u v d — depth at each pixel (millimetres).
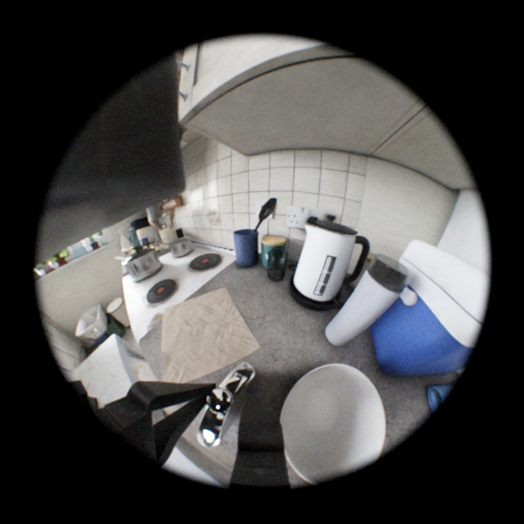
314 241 223
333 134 140
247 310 266
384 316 144
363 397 52
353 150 173
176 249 524
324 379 103
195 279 392
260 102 82
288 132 174
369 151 143
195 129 130
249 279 380
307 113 97
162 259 538
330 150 219
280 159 307
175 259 538
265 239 400
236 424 57
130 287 292
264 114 114
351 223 314
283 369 141
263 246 403
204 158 407
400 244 233
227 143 226
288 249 490
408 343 62
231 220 545
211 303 276
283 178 345
